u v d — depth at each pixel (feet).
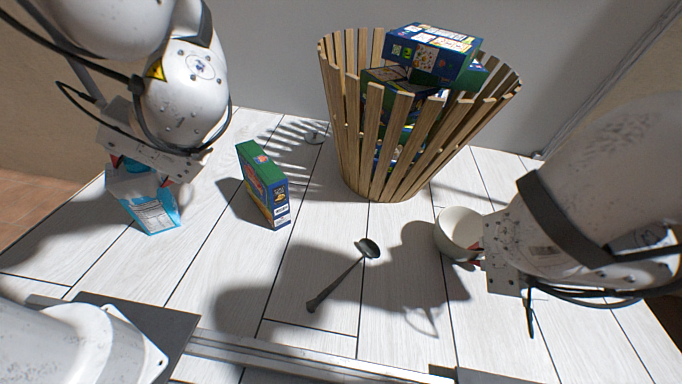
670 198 0.450
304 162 2.071
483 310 1.351
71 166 4.816
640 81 2.333
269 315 1.229
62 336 0.710
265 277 1.360
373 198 1.806
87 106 3.650
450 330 1.263
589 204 0.533
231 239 1.502
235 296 1.275
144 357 0.950
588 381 1.165
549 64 1.899
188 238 1.479
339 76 1.172
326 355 1.051
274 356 1.045
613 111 0.532
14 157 4.907
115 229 1.473
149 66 0.717
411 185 1.655
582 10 1.650
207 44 0.831
